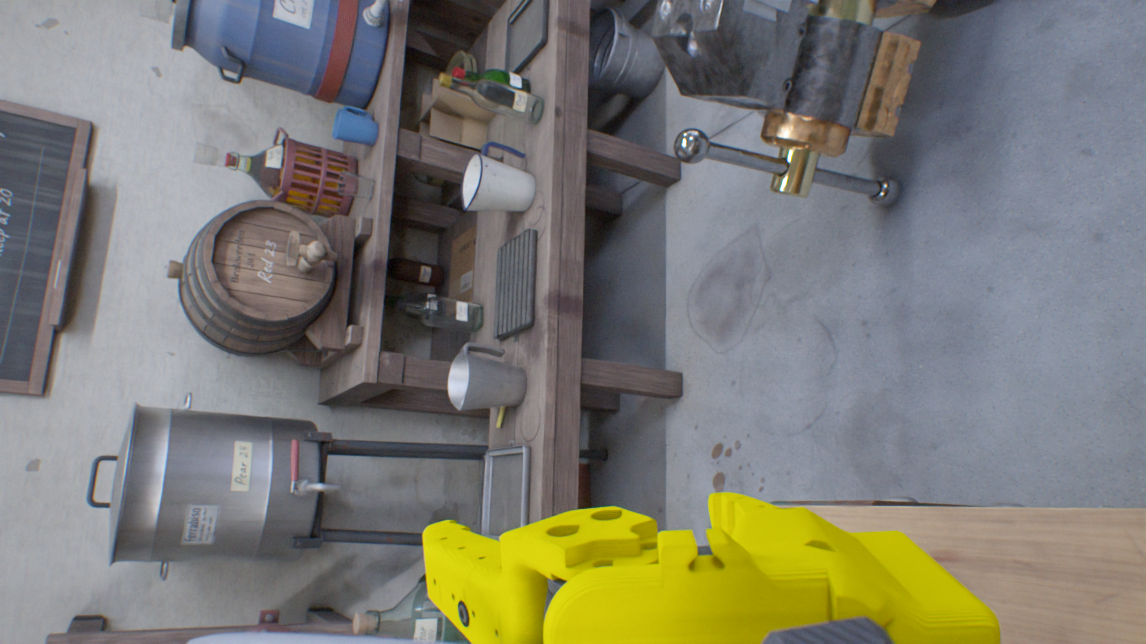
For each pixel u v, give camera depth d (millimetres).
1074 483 1042
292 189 1949
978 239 1213
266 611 1498
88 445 1825
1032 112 1165
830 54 1132
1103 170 1065
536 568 124
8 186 1822
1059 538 269
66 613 1746
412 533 2004
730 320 1705
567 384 1636
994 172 1205
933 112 1318
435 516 2237
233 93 2155
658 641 105
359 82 1941
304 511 1627
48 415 1795
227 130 2128
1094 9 1105
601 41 2154
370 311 1727
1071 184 1100
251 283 1635
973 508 297
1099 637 254
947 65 1306
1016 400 1126
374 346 1718
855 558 112
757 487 1563
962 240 1237
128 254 1944
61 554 1761
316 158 1970
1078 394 1053
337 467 2117
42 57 1924
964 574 297
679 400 1827
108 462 1840
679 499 1776
